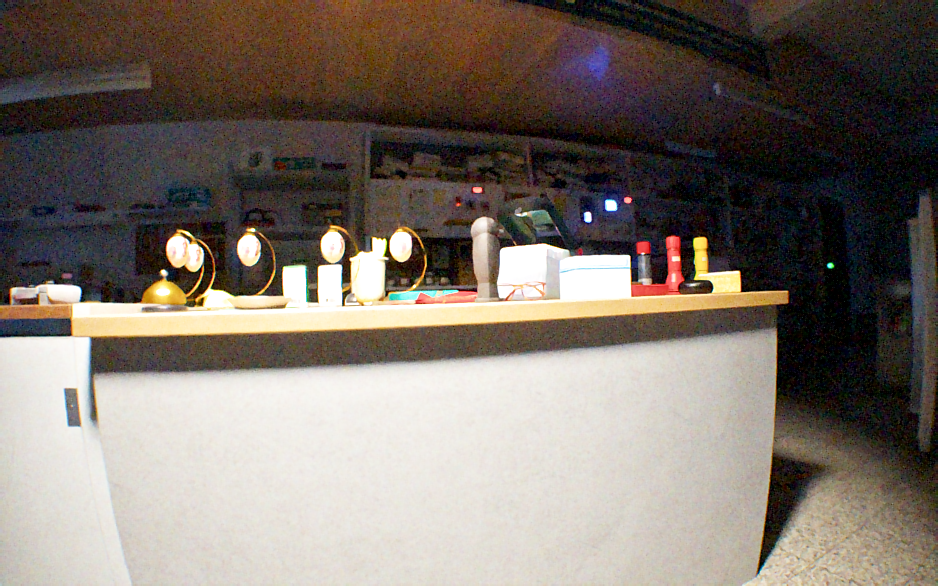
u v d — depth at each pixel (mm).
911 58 2606
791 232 4502
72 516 594
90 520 606
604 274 972
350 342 733
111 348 602
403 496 752
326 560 702
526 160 3390
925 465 1450
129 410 608
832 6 2022
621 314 872
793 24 2310
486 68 2492
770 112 2922
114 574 603
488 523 802
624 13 2110
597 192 3560
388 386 751
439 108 3054
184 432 638
